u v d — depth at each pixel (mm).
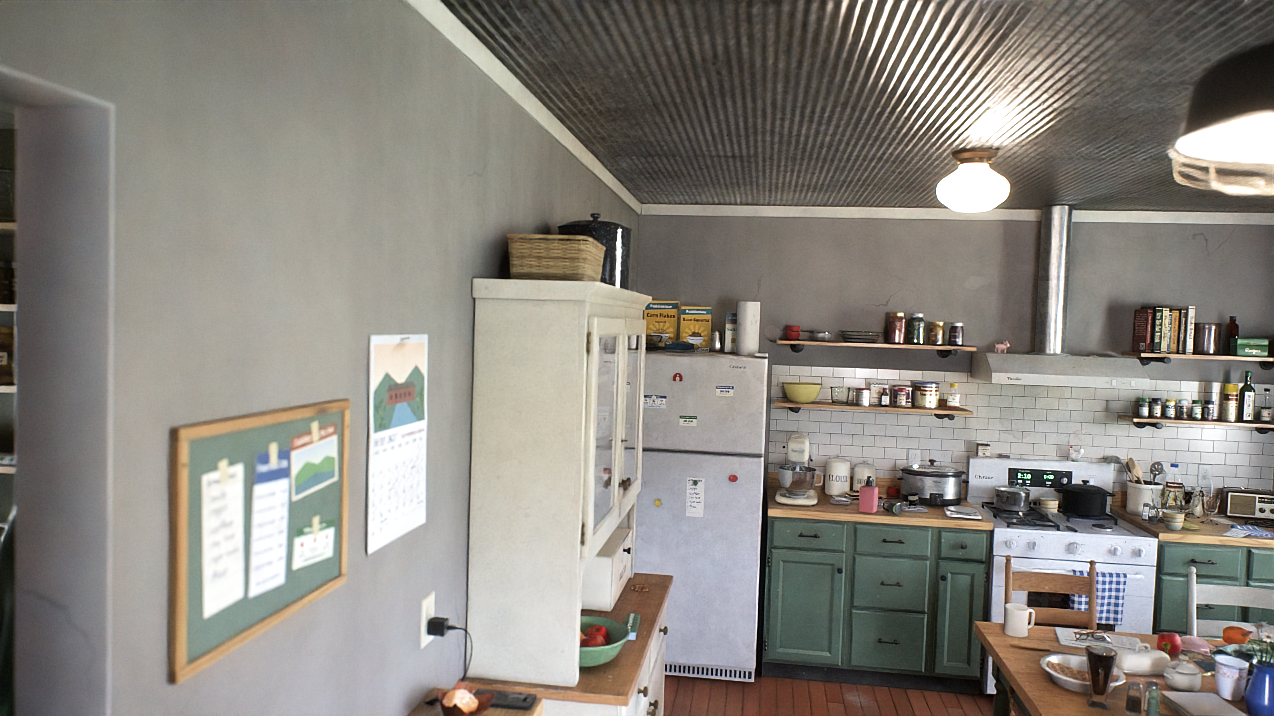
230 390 1235
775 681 4488
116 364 1015
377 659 1757
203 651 1180
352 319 1593
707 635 4364
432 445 2008
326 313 1498
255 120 1270
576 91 2651
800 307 4959
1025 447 4815
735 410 4302
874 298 4899
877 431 4923
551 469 2238
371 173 1646
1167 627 4158
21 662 1037
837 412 4950
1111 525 4435
